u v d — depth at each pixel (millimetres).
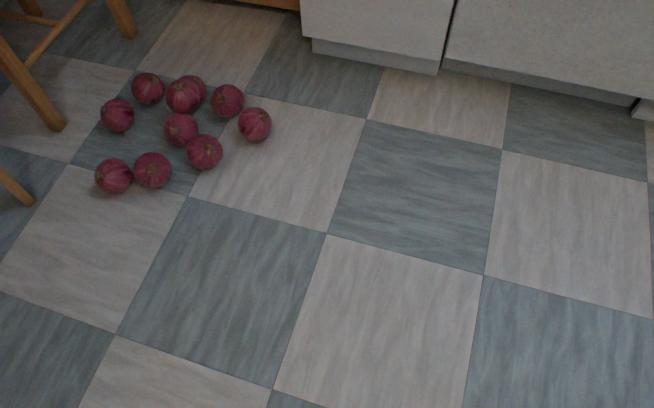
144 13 1278
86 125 1072
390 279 850
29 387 771
